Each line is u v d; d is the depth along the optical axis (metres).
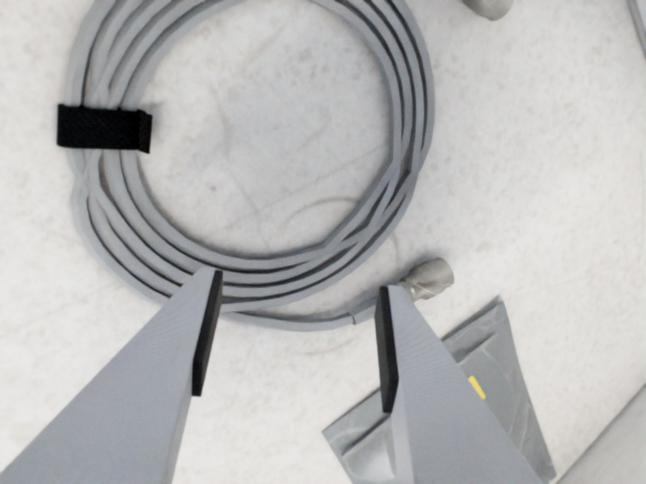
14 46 0.197
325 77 0.248
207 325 0.148
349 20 0.241
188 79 0.224
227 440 0.278
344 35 0.246
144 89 0.218
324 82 0.248
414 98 0.265
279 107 0.243
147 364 0.135
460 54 0.274
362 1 0.240
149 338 0.141
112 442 0.118
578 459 0.408
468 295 0.319
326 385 0.294
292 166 0.253
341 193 0.267
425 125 0.272
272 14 0.231
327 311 0.282
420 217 0.290
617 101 0.326
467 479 0.120
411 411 0.132
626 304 0.381
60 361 0.233
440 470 0.121
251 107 0.238
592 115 0.321
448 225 0.299
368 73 0.256
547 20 0.290
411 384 0.138
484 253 0.315
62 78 0.206
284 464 0.296
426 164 0.283
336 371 0.294
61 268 0.223
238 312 0.257
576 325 0.365
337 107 0.254
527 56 0.291
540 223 0.327
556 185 0.324
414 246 0.293
